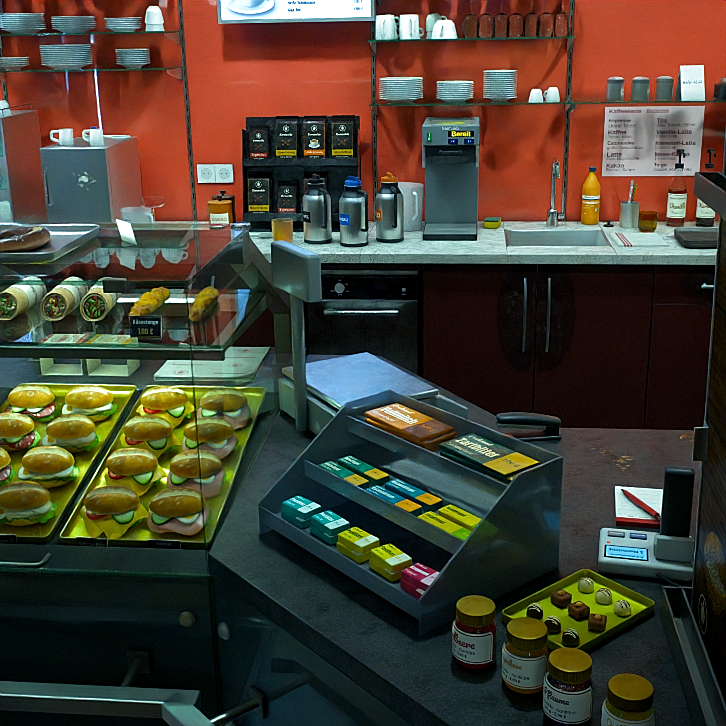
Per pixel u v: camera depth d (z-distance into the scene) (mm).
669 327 4087
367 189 4722
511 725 1337
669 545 1663
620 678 1282
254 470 2112
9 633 1889
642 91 4281
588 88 4487
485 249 4130
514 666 1382
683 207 4454
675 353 4117
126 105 4715
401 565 1623
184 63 4630
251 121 4589
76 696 1743
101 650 1880
